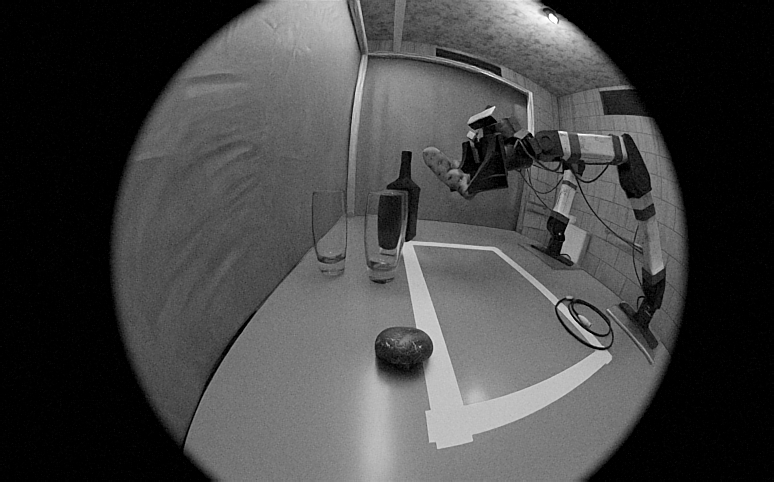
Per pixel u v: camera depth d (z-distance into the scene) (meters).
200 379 0.073
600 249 1.036
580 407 0.077
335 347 0.184
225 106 0.082
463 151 0.332
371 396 0.134
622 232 0.727
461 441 0.091
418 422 0.112
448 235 0.655
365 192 0.813
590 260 1.177
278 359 0.150
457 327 0.229
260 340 0.165
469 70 0.530
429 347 0.156
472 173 0.341
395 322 0.234
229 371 0.110
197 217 0.100
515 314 0.252
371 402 0.128
